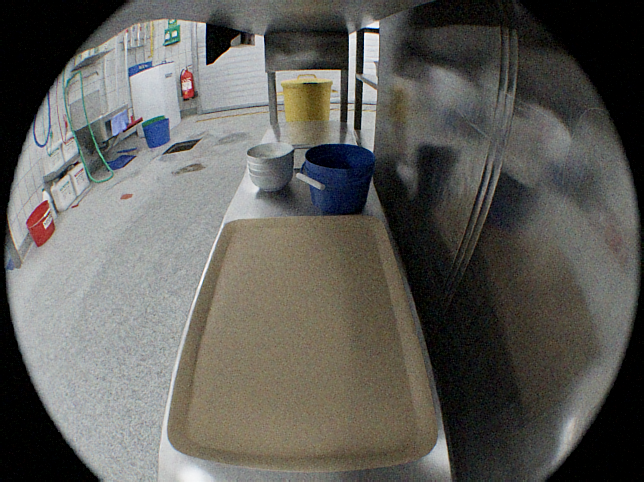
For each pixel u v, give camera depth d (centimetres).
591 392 9.9
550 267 19.2
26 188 85.8
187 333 40.4
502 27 16.7
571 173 15.0
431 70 40.3
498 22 16.8
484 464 23.0
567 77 10.9
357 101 133.3
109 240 102.4
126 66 165.6
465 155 35.0
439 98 40.0
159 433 46.0
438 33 33.0
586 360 12.2
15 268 82.4
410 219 62.9
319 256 57.0
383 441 29.5
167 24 198.3
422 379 34.9
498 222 28.5
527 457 15.2
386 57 66.6
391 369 38.1
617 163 8.2
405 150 62.6
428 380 37.1
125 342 64.5
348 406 33.9
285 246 59.3
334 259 56.3
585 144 12.1
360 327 44.1
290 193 78.3
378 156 91.7
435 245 48.9
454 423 35.1
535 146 19.6
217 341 41.4
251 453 27.9
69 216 124.5
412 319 43.1
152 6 14.3
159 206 122.5
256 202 74.9
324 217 64.8
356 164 75.5
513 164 24.1
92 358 57.5
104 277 84.4
